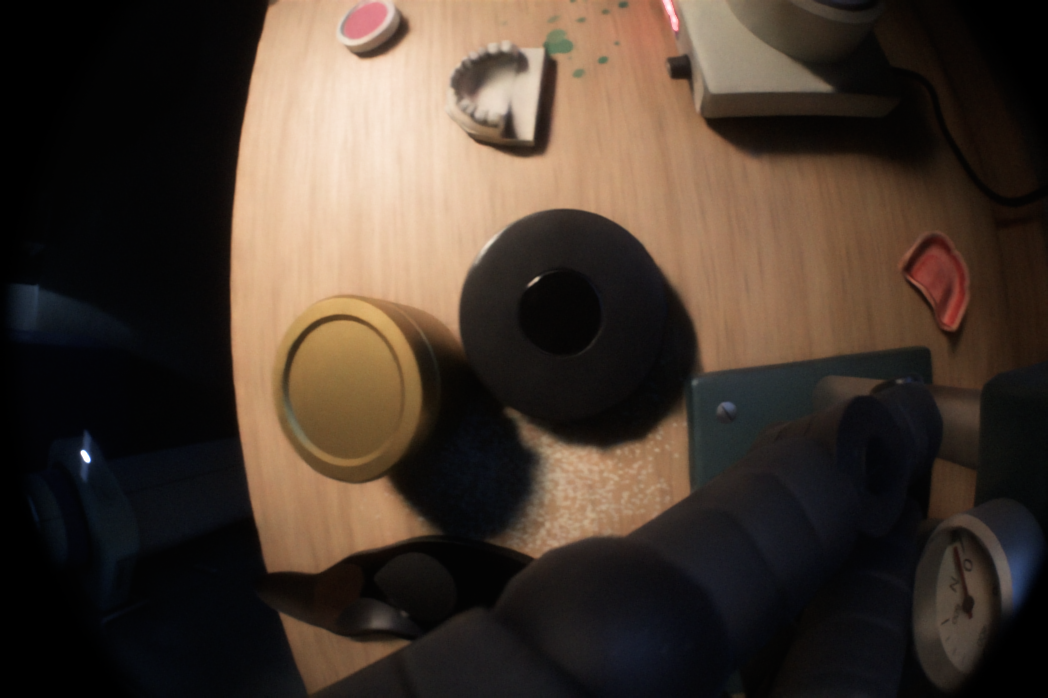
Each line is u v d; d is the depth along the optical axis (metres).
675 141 0.296
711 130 0.293
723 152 0.292
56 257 1.485
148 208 1.335
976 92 0.229
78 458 0.437
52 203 1.385
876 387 0.066
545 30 0.310
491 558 0.302
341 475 0.241
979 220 0.259
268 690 0.420
